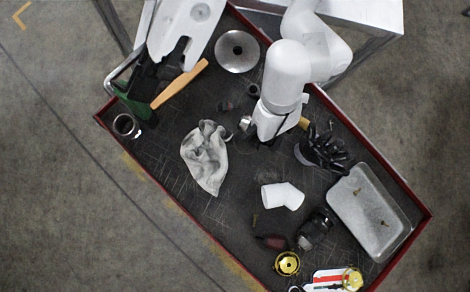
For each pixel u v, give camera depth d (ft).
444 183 5.931
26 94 5.264
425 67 6.205
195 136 2.543
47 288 4.891
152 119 2.366
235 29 2.837
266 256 2.620
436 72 6.226
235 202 2.650
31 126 5.209
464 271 5.757
